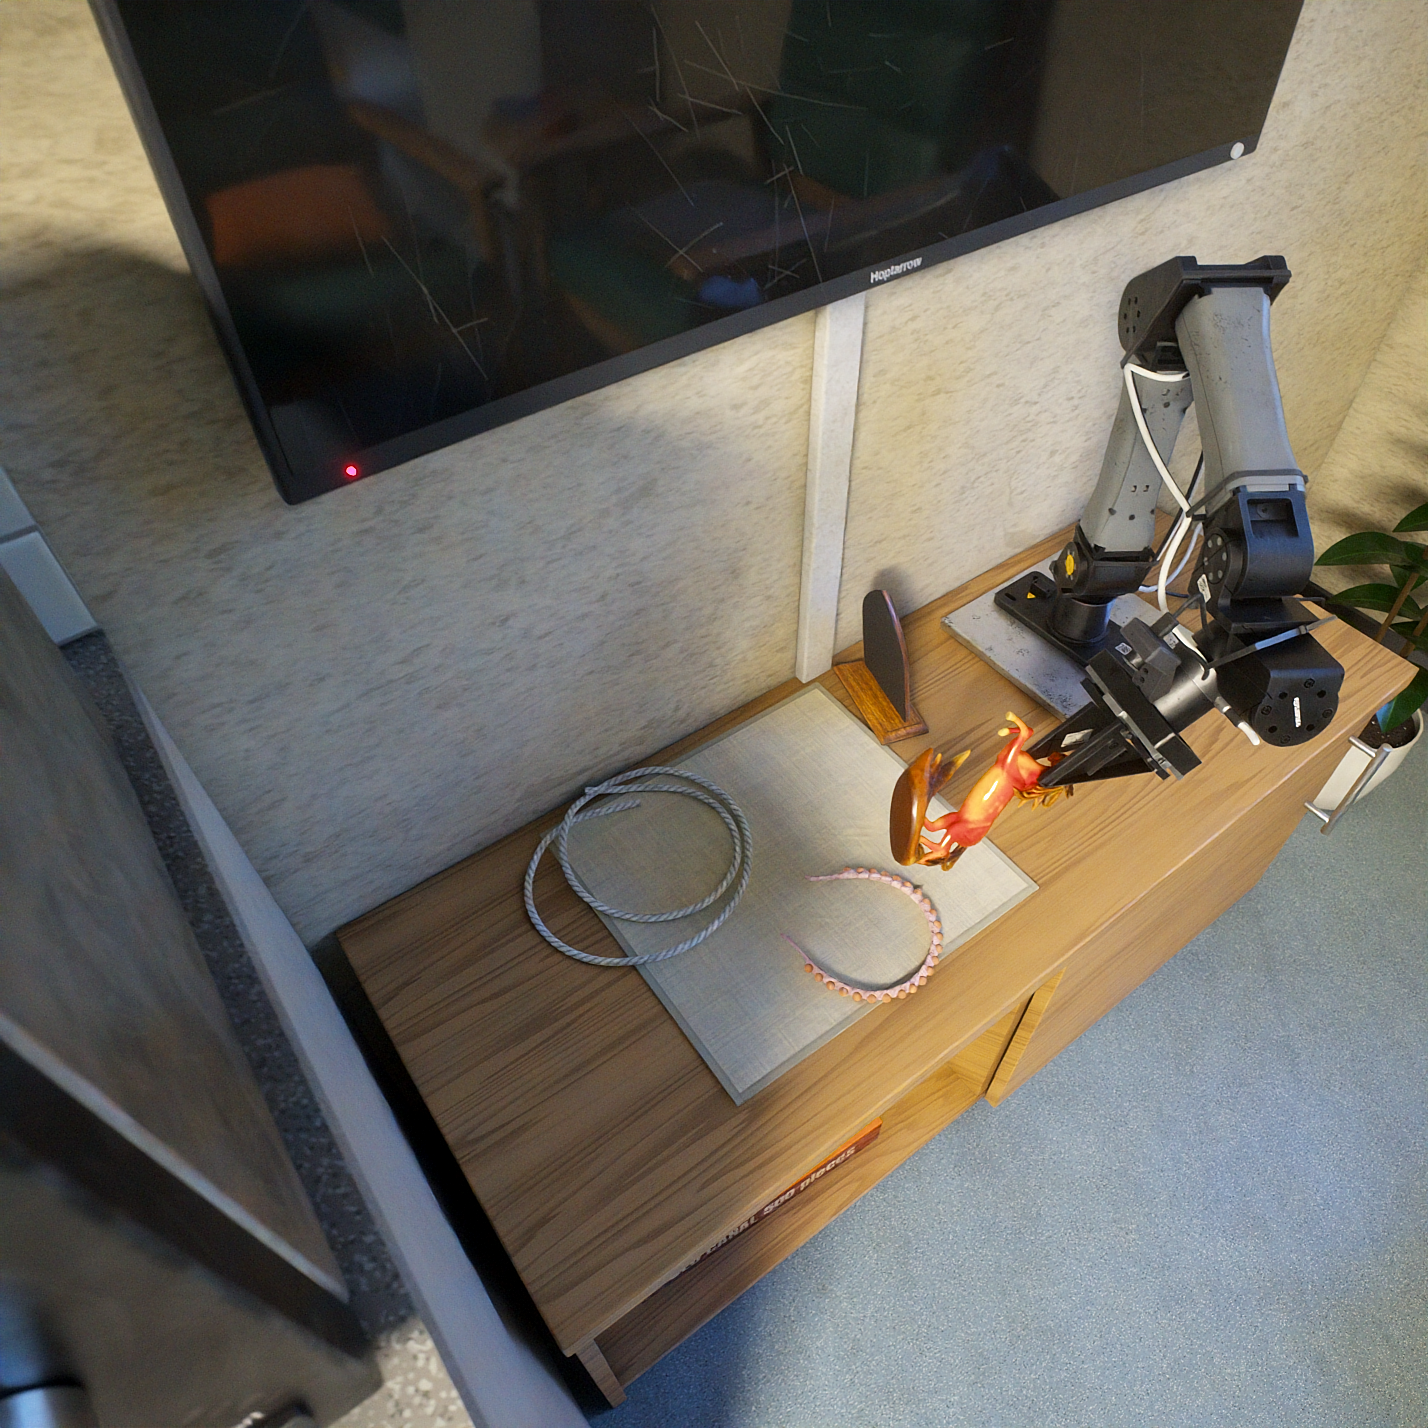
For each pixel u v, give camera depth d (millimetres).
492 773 913
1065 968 978
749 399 822
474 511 726
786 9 559
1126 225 980
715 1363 1125
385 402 562
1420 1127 1285
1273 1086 1326
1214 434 760
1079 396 1120
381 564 706
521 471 730
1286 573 722
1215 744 1045
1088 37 707
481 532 742
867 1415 1090
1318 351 1434
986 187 739
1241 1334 1134
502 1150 781
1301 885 1532
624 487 799
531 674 865
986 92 683
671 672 981
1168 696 791
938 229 737
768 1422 1087
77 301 498
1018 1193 1243
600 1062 827
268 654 695
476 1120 796
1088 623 1090
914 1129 1222
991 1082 1259
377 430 569
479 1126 793
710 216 614
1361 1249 1190
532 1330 1053
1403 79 1123
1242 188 1062
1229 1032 1378
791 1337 1142
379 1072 957
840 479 927
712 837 971
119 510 574
